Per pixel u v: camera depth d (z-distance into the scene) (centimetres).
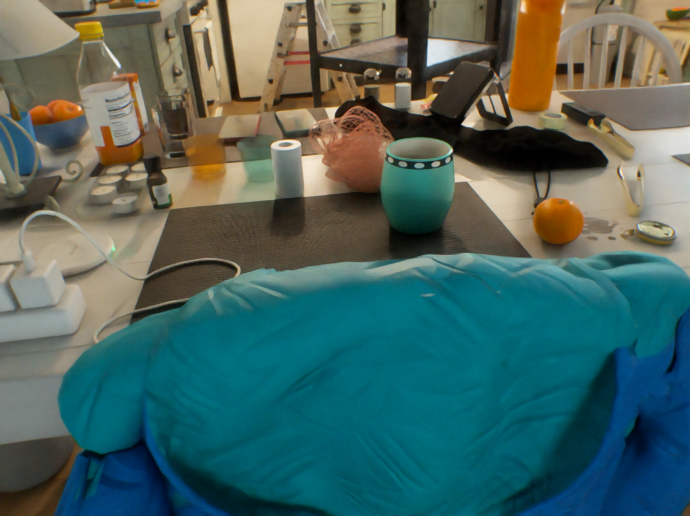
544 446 39.4
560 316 30.1
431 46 221.5
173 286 55.9
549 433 38.8
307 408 33.1
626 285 35.0
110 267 60.2
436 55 203.8
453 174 60.5
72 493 31.2
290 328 28.7
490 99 99.0
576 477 36.7
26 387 45.2
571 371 33.5
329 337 28.8
